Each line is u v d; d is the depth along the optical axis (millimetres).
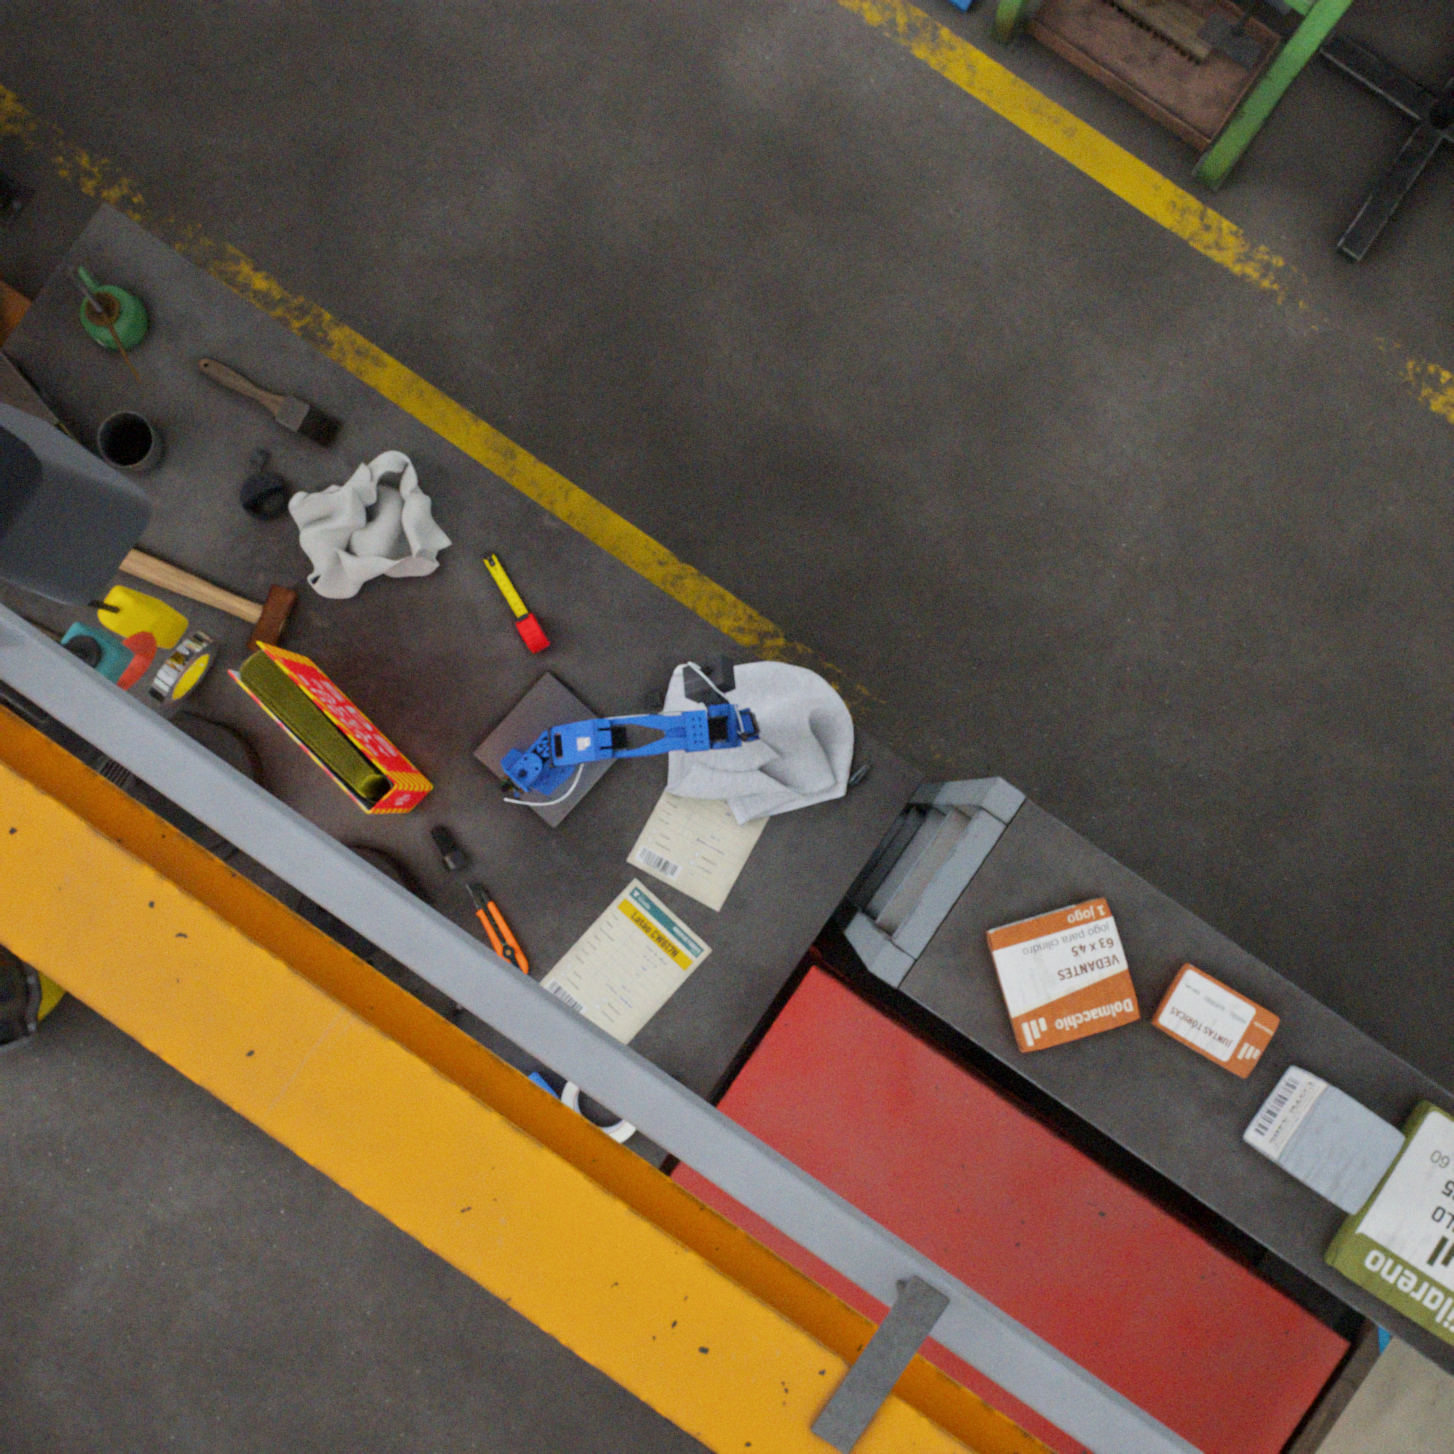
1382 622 3926
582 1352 1164
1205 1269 2975
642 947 3033
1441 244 3954
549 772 3017
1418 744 3916
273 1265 3893
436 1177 1169
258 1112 1171
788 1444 1161
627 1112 1199
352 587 3034
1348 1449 2833
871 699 3928
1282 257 3956
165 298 3079
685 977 3031
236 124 3981
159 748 1210
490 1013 1202
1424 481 3936
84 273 3012
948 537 3939
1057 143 3967
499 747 3034
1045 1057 2408
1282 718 3920
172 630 2819
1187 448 3942
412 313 3964
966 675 3928
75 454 1716
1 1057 3913
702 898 3036
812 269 3962
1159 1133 2404
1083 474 3942
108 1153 3904
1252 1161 2402
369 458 3067
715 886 3036
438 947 1204
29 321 3079
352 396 3071
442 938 1204
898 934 2416
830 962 3908
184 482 3068
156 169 3979
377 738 2956
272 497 3066
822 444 3948
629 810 3043
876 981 3906
